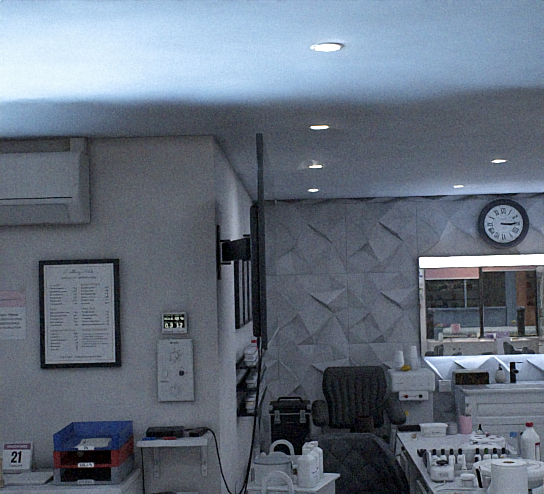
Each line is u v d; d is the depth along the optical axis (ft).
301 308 23.660
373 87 10.377
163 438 12.501
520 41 8.528
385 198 23.751
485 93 10.869
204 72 9.444
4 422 13.323
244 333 19.109
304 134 13.512
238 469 16.497
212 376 13.256
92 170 13.408
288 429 20.864
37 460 13.290
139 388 13.281
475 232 23.641
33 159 12.778
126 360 13.301
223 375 14.025
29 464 12.888
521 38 8.423
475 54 8.977
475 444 15.116
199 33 7.986
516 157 16.667
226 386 14.496
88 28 7.747
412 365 22.783
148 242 13.349
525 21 7.869
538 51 8.921
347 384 22.142
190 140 13.381
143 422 13.263
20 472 12.874
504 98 11.199
